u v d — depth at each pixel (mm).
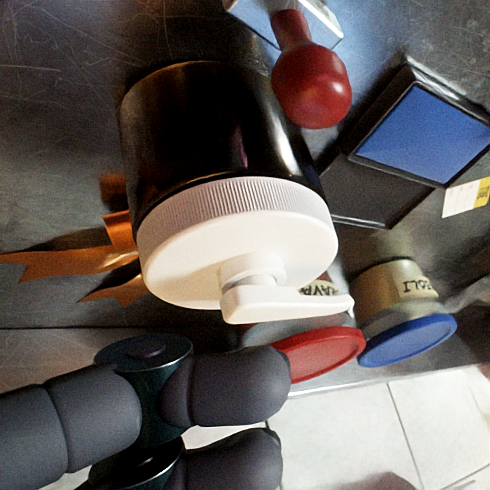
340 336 379
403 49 254
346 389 575
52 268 299
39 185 243
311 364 426
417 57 263
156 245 180
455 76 288
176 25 197
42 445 60
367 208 380
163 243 178
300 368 423
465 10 247
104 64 200
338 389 557
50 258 289
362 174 336
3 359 331
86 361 369
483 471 696
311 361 417
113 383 68
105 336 389
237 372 76
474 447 711
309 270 241
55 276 312
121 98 217
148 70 210
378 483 540
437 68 276
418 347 530
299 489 465
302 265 233
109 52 197
